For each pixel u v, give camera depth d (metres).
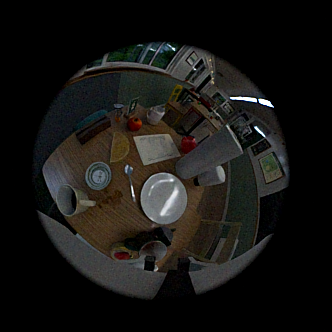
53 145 0.309
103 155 0.277
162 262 0.216
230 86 1.720
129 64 0.360
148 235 0.209
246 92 0.925
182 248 0.535
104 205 0.228
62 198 0.122
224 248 0.310
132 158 0.324
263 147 1.158
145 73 0.598
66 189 0.137
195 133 2.098
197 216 0.706
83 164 0.232
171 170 0.382
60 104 0.163
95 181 0.232
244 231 0.779
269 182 0.736
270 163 0.821
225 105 4.588
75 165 0.215
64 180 0.177
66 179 0.183
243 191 1.406
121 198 0.260
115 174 0.278
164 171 0.365
